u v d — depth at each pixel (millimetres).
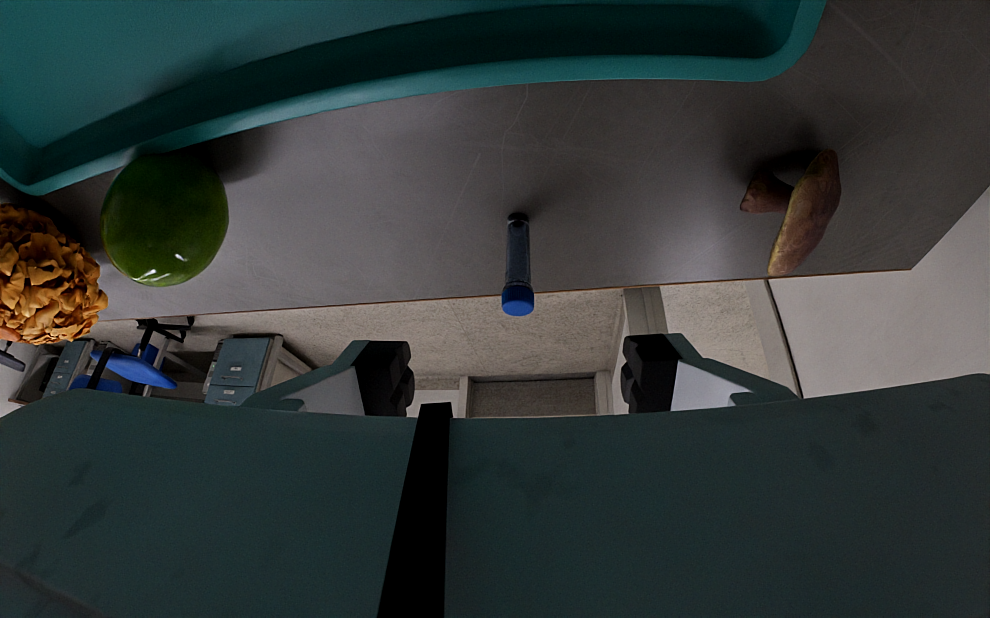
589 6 103
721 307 1953
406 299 258
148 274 130
